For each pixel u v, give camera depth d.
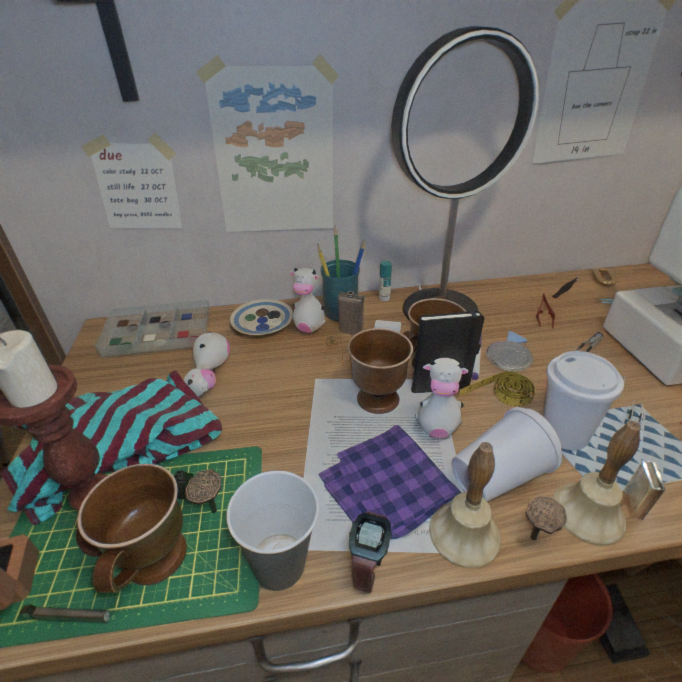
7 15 0.645
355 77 0.762
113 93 0.721
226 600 0.479
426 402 0.631
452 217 0.795
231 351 0.827
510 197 0.939
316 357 0.809
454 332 0.662
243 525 0.478
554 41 0.778
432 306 0.765
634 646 1.058
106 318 0.922
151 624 0.462
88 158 0.770
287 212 0.877
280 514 0.512
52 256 0.858
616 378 0.575
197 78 0.727
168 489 0.491
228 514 0.438
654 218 1.027
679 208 0.671
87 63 0.693
